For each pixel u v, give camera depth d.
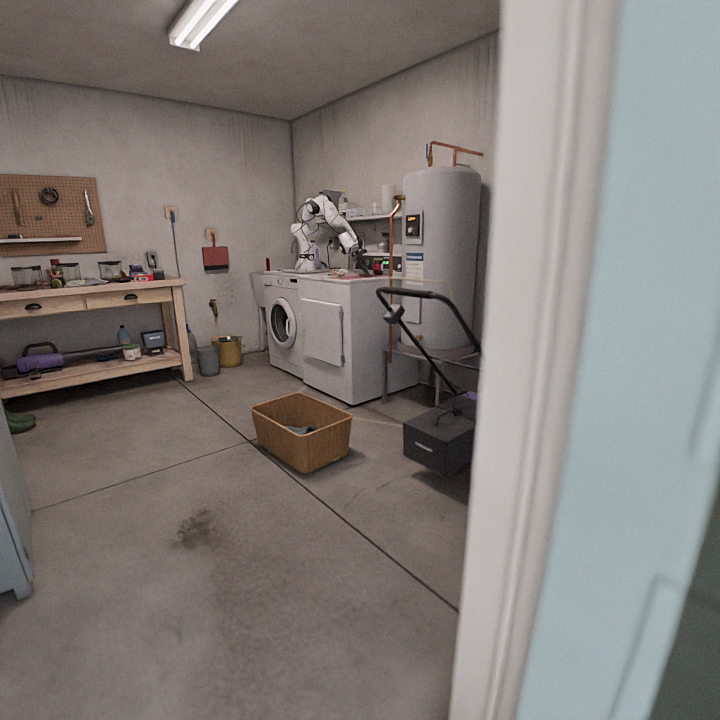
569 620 0.552
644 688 0.479
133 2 1.975
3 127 2.771
